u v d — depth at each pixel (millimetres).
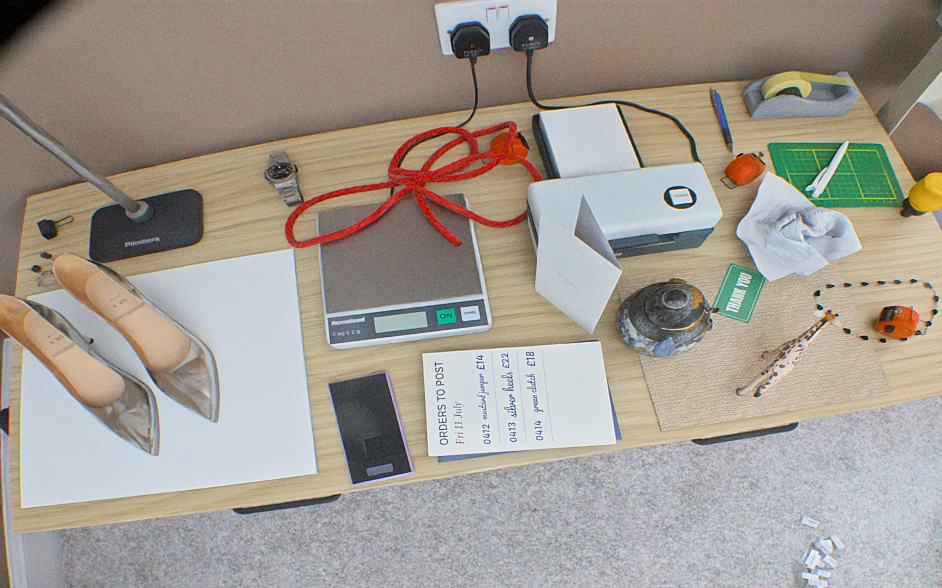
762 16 673
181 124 723
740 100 775
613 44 706
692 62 759
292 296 703
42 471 650
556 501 1353
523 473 1374
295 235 733
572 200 624
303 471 643
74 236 747
